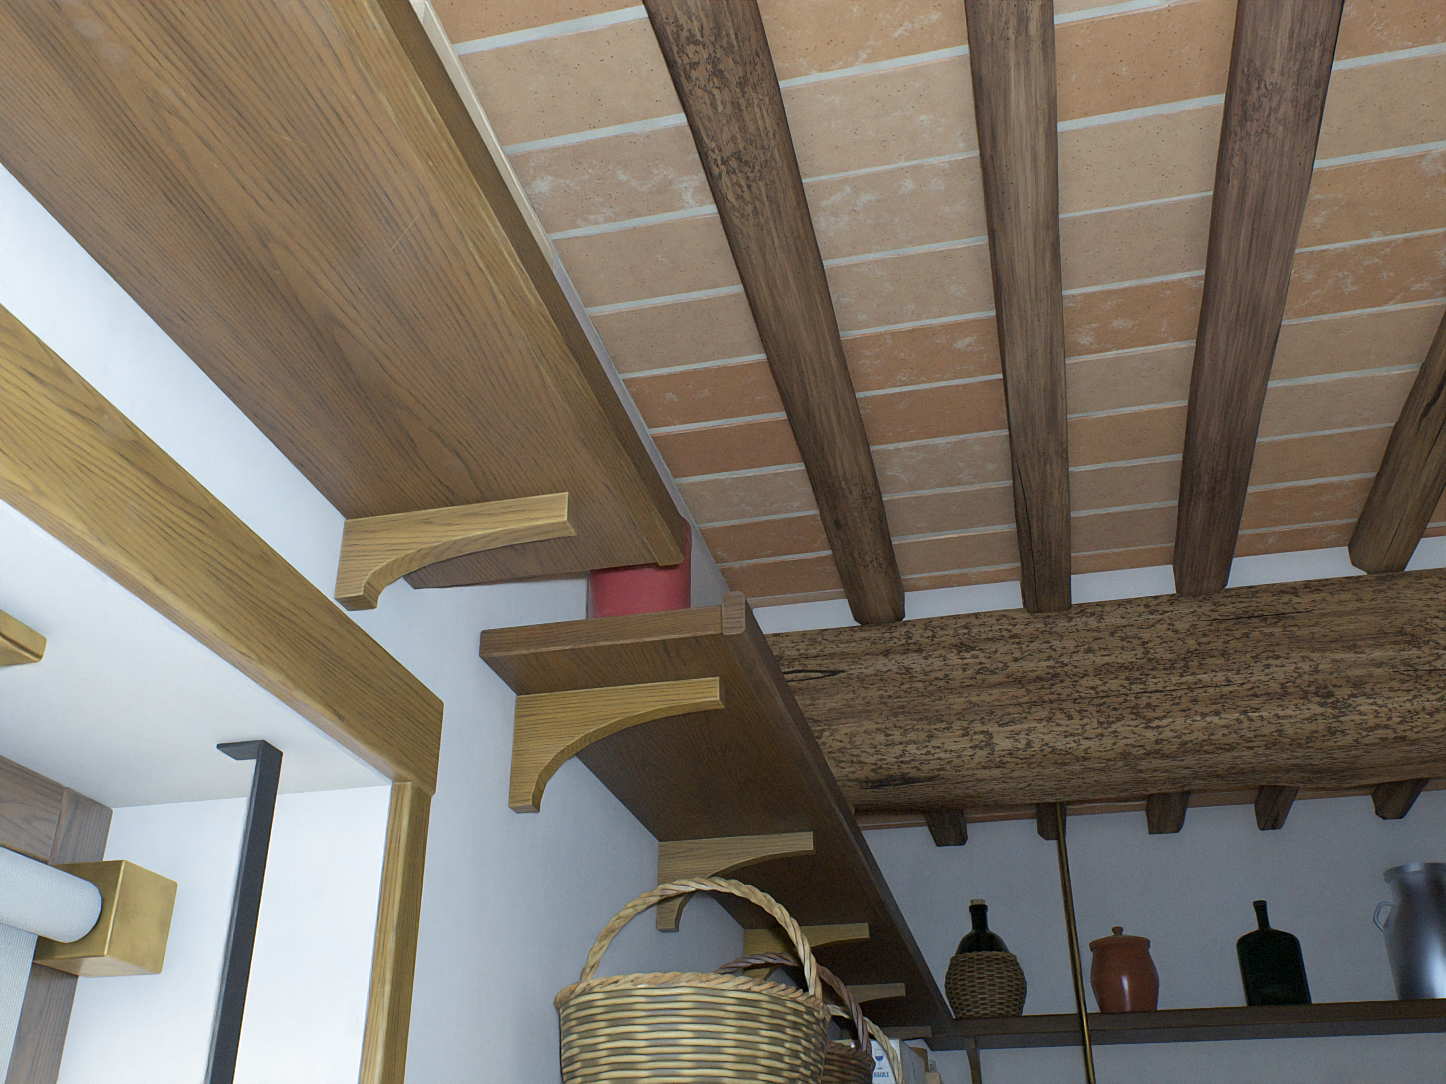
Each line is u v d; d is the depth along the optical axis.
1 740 1.041
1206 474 2.112
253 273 0.837
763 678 1.396
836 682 2.538
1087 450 2.180
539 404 0.963
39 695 0.961
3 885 0.962
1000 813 3.894
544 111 1.547
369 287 0.849
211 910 1.124
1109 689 2.410
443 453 1.019
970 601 2.592
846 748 2.481
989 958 3.582
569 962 1.517
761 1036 1.266
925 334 1.912
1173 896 3.757
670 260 1.773
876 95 1.525
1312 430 2.133
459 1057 1.210
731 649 1.331
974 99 1.530
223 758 1.078
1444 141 1.593
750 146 1.499
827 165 1.620
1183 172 1.634
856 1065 1.663
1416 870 3.456
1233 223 1.627
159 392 0.880
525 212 1.040
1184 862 3.791
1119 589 2.534
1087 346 1.938
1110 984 3.501
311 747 1.057
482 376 0.933
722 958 2.238
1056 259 1.668
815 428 2.003
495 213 0.794
